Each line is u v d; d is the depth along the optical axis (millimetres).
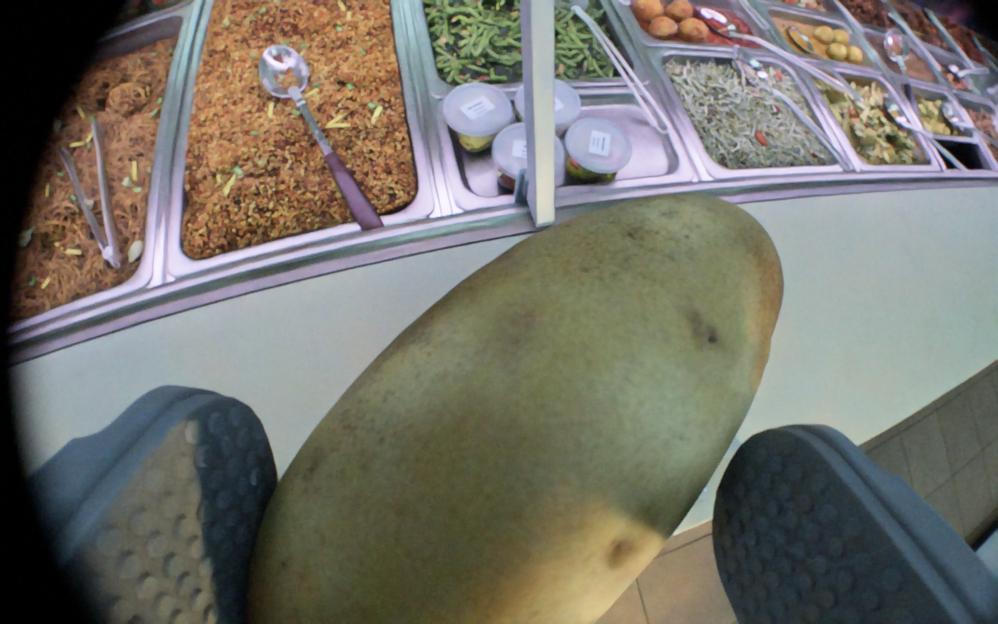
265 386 288
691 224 72
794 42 684
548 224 357
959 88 863
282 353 296
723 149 539
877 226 450
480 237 347
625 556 56
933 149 665
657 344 58
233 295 297
